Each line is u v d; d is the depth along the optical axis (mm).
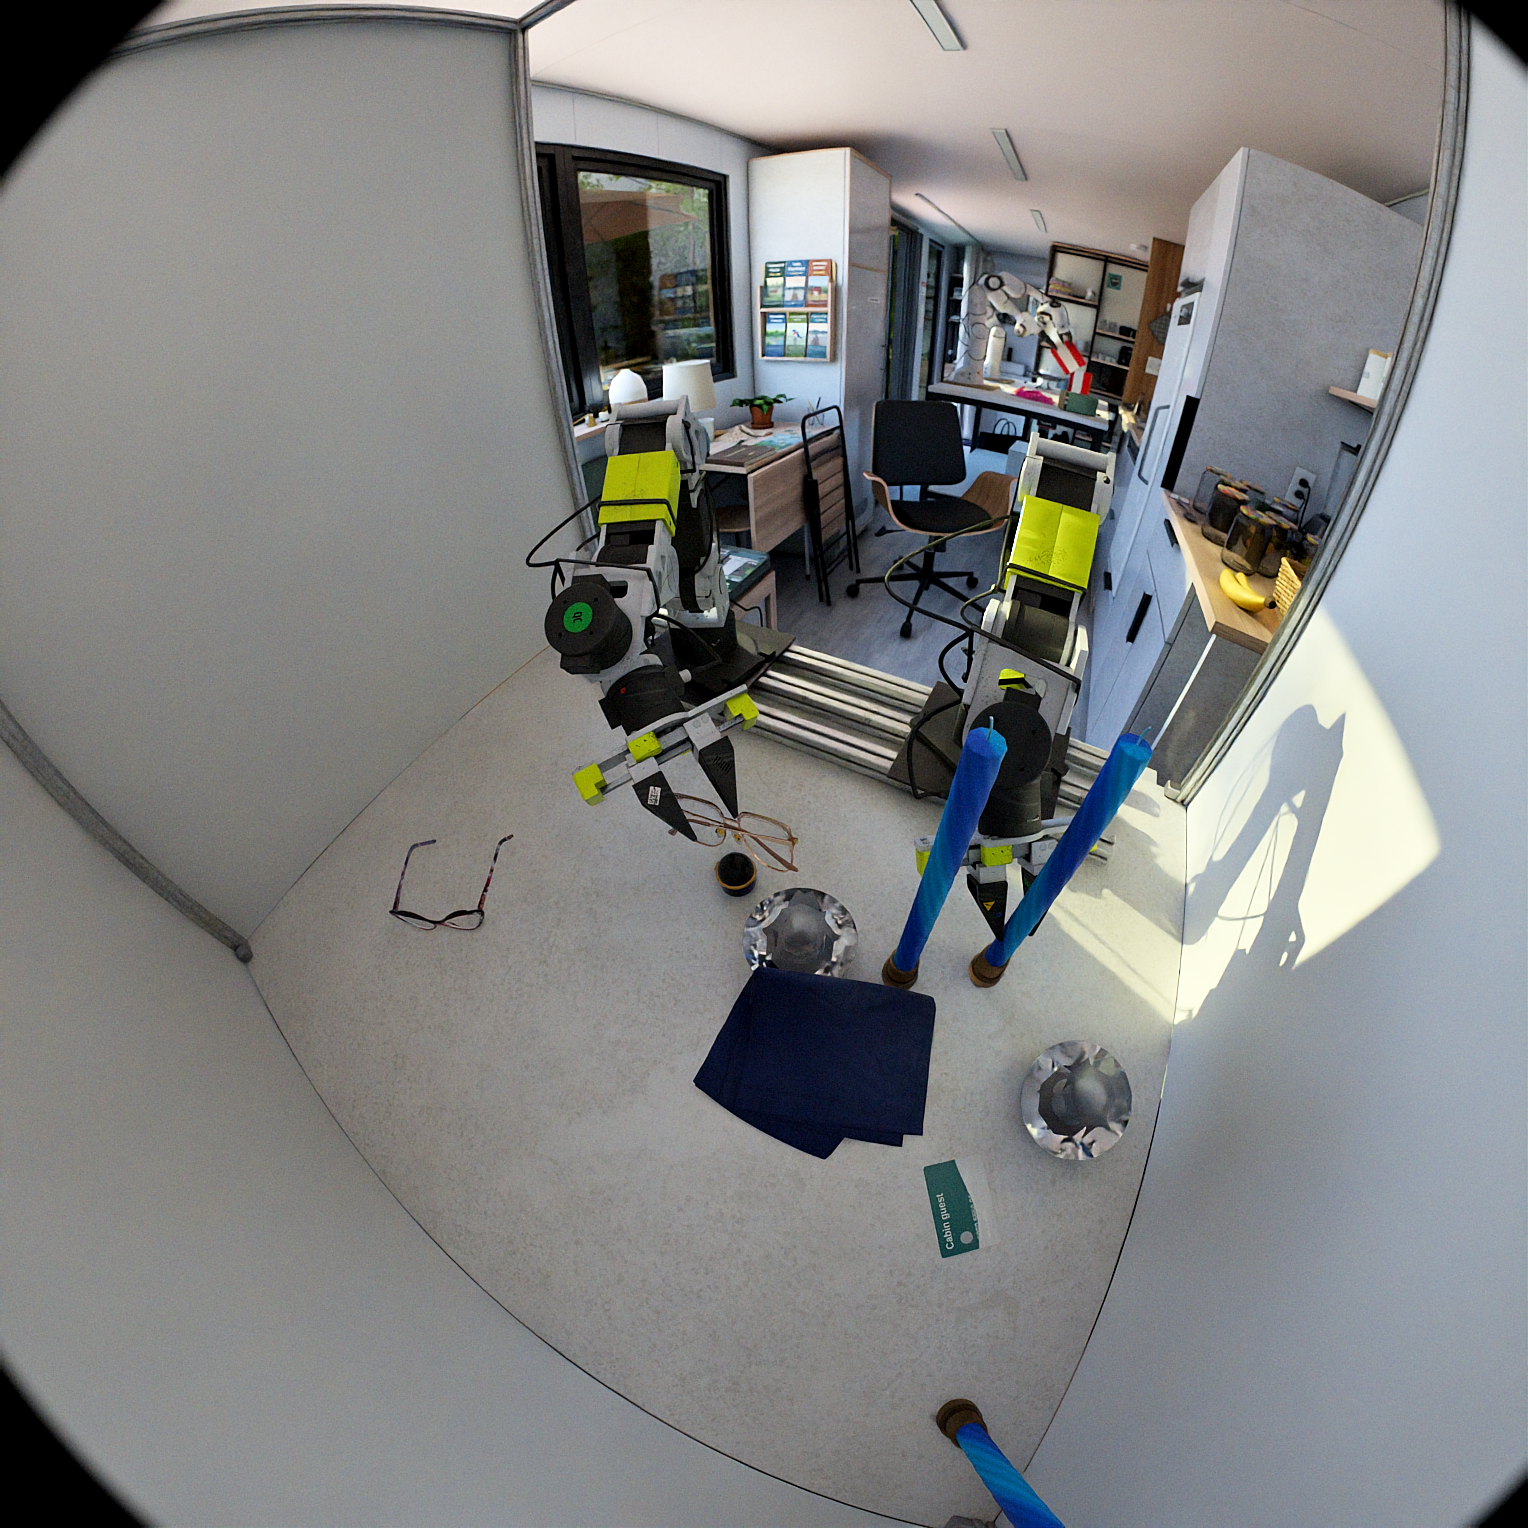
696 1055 444
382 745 631
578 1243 318
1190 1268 215
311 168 170
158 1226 74
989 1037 453
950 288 4048
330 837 579
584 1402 198
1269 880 371
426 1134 361
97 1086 96
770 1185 367
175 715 330
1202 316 935
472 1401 139
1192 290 1118
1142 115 619
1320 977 253
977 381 2638
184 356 189
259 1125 230
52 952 112
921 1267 315
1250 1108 263
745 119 1054
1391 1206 106
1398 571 247
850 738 676
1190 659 1018
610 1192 353
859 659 2135
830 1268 318
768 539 1946
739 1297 299
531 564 431
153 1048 171
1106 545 2344
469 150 301
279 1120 261
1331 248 510
